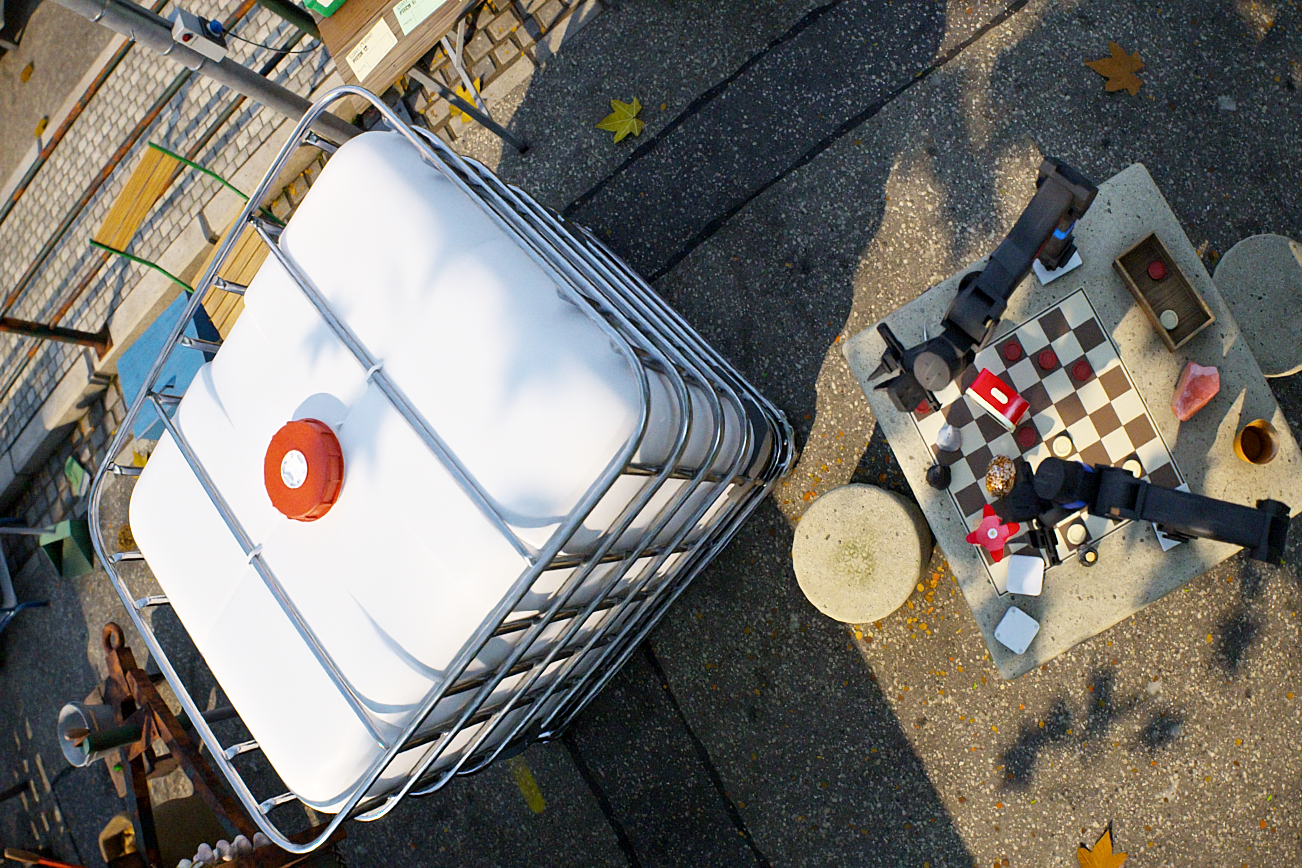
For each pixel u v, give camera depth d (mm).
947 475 1679
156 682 3470
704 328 2702
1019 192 2378
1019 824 2276
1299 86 2076
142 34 2104
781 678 2554
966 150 2438
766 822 2541
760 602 2591
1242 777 2055
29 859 2329
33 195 3949
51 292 3808
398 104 3187
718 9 2744
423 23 2235
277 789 3236
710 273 2705
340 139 2923
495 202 1872
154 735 2652
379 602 1704
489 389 1628
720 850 2586
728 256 2687
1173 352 1563
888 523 2044
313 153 3314
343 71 2328
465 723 1837
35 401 3806
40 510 3924
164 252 3488
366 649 1701
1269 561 1116
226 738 3349
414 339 1697
